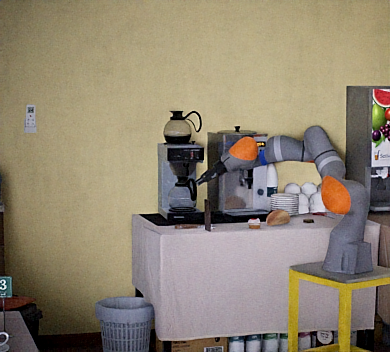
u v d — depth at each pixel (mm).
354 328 6130
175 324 5824
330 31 6669
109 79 6311
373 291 6140
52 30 6184
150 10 6335
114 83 6322
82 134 6300
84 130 6301
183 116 6320
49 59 6198
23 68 6160
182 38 6409
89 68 6270
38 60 6180
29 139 6214
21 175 6223
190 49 6430
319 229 6003
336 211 5593
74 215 6337
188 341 6159
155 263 5870
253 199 6343
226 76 6510
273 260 5946
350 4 6688
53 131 6250
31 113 6181
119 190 6399
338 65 6707
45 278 6327
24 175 6228
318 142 5822
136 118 6382
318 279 5588
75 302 6394
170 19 6375
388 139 6427
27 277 6296
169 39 6387
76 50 6237
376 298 6199
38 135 6227
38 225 6282
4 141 6174
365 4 6716
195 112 6293
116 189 6393
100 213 6381
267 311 5969
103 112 6322
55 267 6337
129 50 6326
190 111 6470
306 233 5984
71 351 6310
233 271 5887
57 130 6256
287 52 6604
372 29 6747
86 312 6419
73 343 6409
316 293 6040
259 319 5960
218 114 6522
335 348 5967
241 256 5891
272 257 5942
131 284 6480
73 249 6357
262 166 6343
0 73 6125
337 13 6669
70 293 6379
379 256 6143
